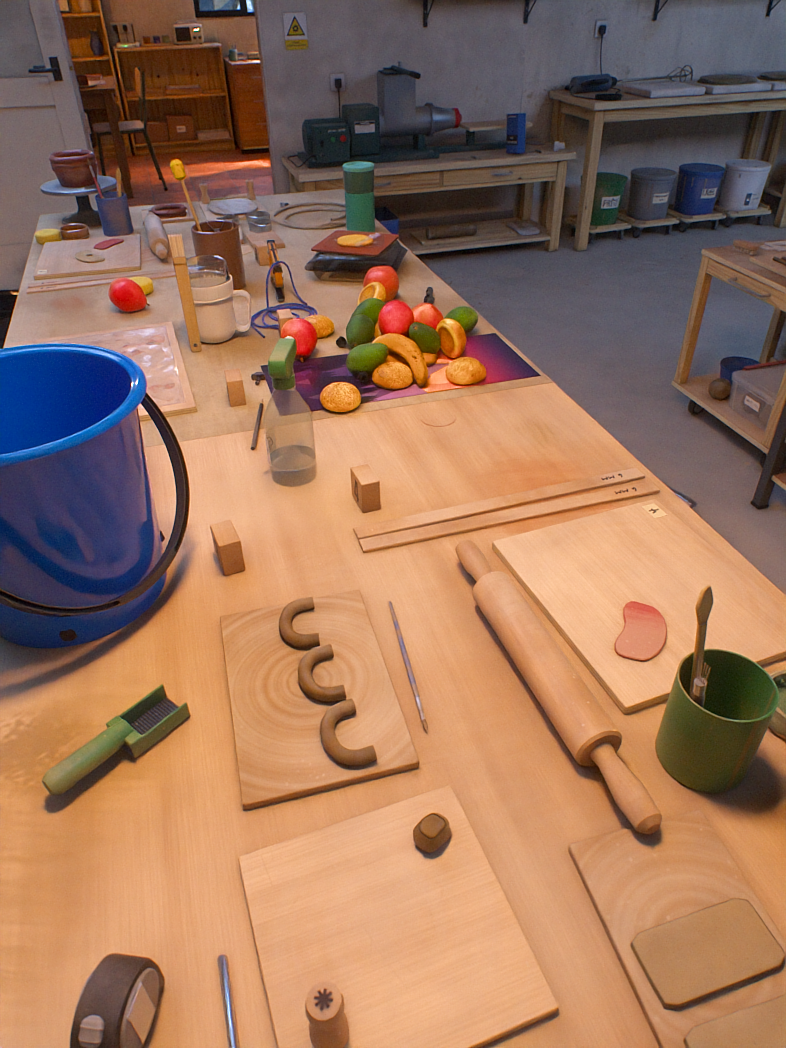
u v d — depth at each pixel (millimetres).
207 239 1707
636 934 586
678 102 4184
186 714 765
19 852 656
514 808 685
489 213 4791
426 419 1276
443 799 683
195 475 1143
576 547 971
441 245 4385
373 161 4041
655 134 4823
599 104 4058
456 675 814
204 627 878
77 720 771
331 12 3910
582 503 1061
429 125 4099
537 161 4185
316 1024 493
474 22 4138
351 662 819
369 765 713
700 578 919
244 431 1250
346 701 758
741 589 902
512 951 577
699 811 670
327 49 4000
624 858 636
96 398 904
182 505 925
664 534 991
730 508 2391
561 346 3423
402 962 571
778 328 2801
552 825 671
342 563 970
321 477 1134
